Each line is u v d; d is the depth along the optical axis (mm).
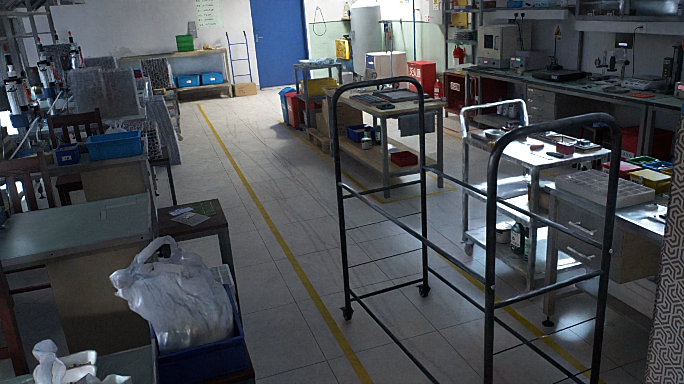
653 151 4404
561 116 5164
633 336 2697
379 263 3614
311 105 7484
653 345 1139
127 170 3737
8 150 3811
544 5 5732
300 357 2716
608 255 1852
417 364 2268
